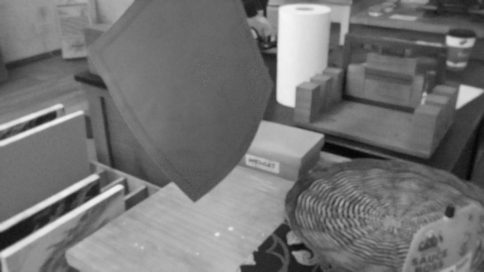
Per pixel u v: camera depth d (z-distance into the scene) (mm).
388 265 617
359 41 1079
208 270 629
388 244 651
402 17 2803
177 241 686
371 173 813
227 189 814
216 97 440
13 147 1110
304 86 1014
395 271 610
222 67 437
